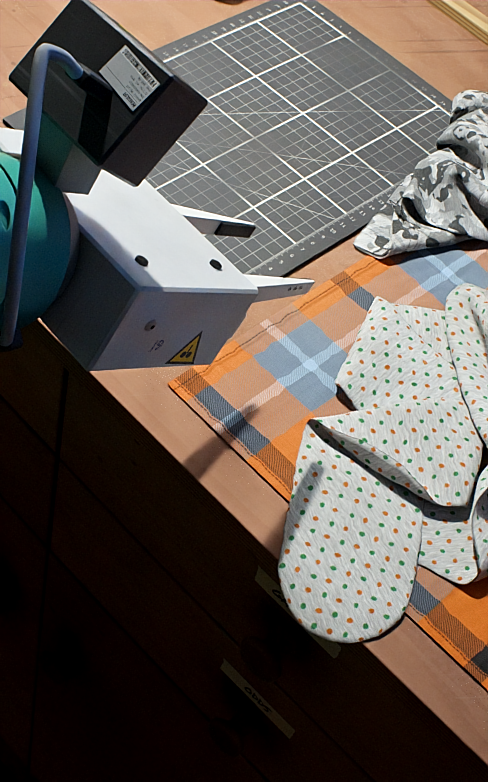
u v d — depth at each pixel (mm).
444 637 692
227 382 773
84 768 1217
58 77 505
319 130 924
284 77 955
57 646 1092
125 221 568
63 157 509
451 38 1032
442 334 822
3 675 1258
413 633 693
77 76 477
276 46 977
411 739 727
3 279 494
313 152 908
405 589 704
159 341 560
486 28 1030
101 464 848
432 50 1016
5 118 878
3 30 943
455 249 875
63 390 841
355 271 846
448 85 991
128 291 523
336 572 703
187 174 872
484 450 774
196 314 566
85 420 834
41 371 847
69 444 870
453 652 687
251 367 783
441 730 668
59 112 502
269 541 713
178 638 895
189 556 819
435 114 959
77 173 519
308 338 804
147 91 486
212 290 562
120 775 1147
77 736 1181
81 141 495
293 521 719
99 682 1060
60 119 501
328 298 827
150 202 604
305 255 844
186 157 883
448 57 1014
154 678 965
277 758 875
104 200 574
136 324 537
